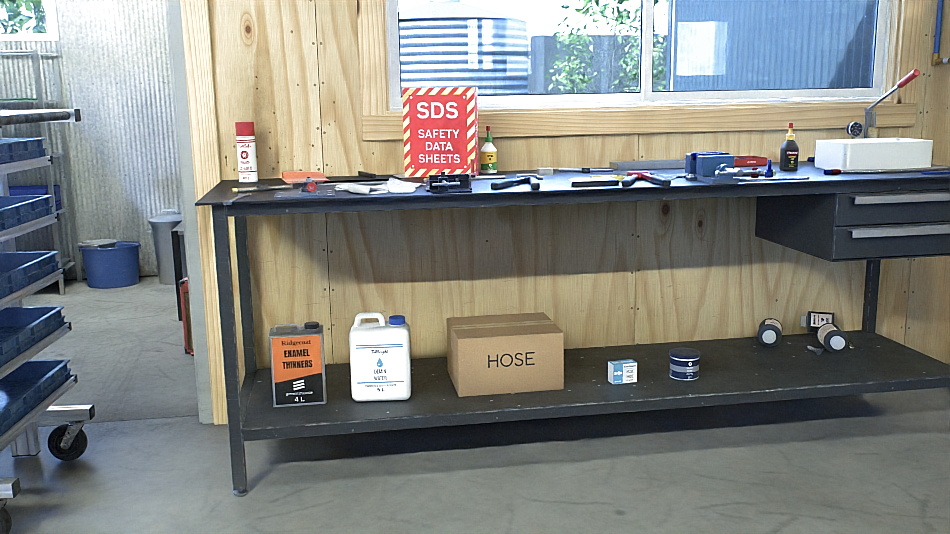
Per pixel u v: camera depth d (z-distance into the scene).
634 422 3.263
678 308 3.543
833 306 3.653
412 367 3.245
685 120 3.377
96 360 4.144
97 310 5.109
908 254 2.937
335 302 3.315
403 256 3.323
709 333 3.587
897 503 2.600
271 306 3.279
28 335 2.663
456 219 3.328
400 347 2.850
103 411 3.474
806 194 3.028
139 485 2.810
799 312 3.633
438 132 3.069
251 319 3.185
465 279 3.379
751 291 3.580
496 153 3.210
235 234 3.118
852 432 3.134
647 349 3.415
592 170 3.154
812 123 3.462
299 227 3.239
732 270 3.549
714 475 2.808
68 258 5.869
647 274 3.494
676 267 3.508
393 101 3.277
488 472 2.860
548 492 2.711
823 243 2.938
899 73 3.480
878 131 3.403
